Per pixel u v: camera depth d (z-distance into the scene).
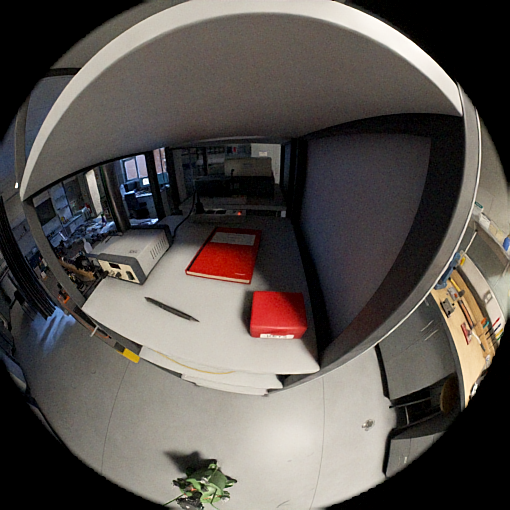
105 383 0.692
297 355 0.195
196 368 0.413
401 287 0.071
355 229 0.185
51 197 0.901
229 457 0.401
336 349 0.146
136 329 0.219
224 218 0.544
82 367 0.696
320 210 0.333
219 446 0.488
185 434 0.539
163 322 0.239
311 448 0.411
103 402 0.508
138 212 3.832
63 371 0.486
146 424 0.517
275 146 2.526
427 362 0.346
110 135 0.100
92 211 4.358
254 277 0.335
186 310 0.265
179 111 0.107
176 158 0.736
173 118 0.127
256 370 0.180
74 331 1.006
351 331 0.126
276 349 0.206
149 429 0.484
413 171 0.069
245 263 0.352
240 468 0.306
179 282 0.322
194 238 0.471
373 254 0.143
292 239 0.457
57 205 1.682
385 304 0.085
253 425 0.665
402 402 0.419
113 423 0.371
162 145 0.380
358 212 0.176
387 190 0.111
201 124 0.193
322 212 0.320
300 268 0.354
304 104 0.097
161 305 0.259
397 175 0.091
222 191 0.761
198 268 0.339
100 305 0.245
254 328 0.203
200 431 0.589
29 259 0.826
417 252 0.058
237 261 0.358
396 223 0.103
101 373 0.761
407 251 0.068
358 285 0.169
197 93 0.073
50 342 0.648
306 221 0.458
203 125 0.203
